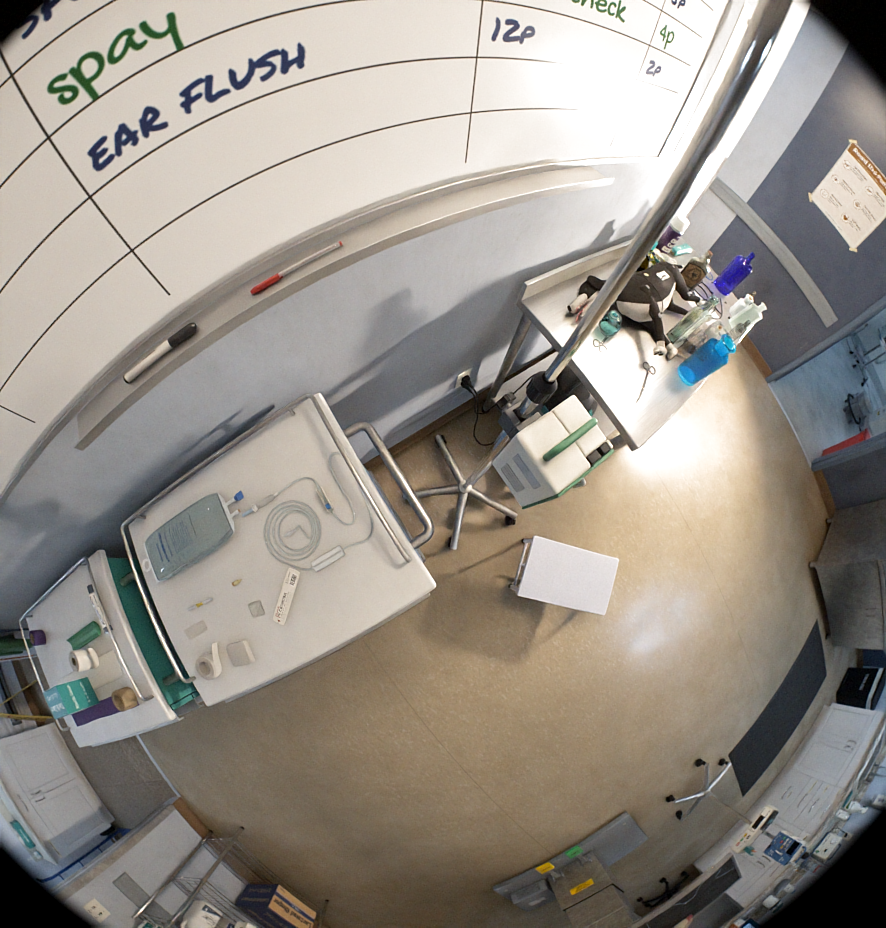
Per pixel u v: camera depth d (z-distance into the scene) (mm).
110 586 572
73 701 375
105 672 492
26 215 112
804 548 1478
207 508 605
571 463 516
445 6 158
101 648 514
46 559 499
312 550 622
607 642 1391
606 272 968
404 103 278
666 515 1580
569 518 1579
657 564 1503
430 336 892
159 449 576
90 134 109
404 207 461
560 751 1212
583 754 1196
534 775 1170
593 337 883
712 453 1690
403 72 235
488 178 458
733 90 65
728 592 1433
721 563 1489
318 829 1022
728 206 1419
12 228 106
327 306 571
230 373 556
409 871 923
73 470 421
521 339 1073
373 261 537
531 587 1297
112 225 205
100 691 472
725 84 66
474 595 1473
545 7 167
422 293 701
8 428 239
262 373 616
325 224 399
